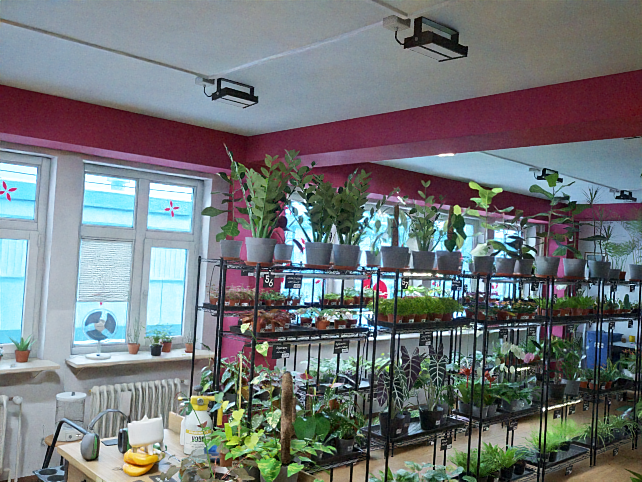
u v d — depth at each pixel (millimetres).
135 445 2701
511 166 6334
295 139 5048
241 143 5504
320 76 3556
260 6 2594
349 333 3693
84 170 5125
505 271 5101
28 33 3114
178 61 3433
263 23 2785
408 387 4295
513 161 5952
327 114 4501
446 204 7520
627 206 8983
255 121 4893
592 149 5202
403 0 2449
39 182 4899
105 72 3743
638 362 6928
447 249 4524
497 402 5180
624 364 6981
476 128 3783
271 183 3266
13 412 4664
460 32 2751
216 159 5335
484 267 4882
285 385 2536
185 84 3908
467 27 2688
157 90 4102
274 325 3407
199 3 2601
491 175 7050
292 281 3361
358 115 4474
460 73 3343
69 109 4496
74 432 4376
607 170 6224
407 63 3228
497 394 4816
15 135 4284
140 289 5473
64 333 4903
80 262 5133
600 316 6113
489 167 6484
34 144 4642
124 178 5368
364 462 5711
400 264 4164
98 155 5025
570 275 5905
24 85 4183
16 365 4529
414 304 4208
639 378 6711
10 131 4235
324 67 3382
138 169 5370
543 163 6038
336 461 3644
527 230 9837
